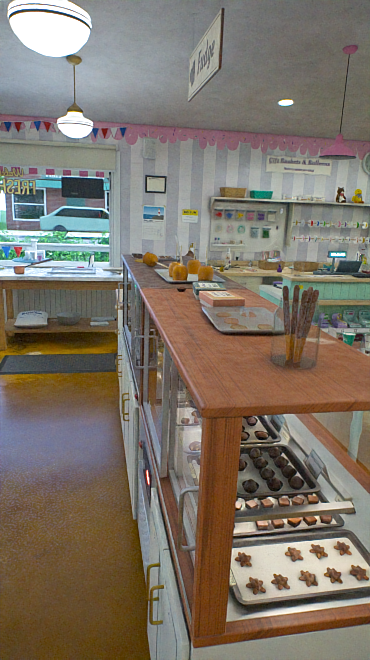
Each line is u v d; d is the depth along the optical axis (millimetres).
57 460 2994
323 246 6325
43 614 1876
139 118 5295
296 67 3993
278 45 3624
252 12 3183
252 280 5603
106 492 2684
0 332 5051
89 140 5440
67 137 5389
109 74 4169
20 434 3306
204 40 2899
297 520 1326
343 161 6064
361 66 3961
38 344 5388
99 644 1758
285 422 1292
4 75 4214
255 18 3256
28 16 1620
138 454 2215
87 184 5600
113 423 3529
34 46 1728
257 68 4020
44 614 1876
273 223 6089
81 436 3313
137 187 5678
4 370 4493
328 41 3556
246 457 1143
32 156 5346
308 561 1197
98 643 1762
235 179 5869
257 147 5815
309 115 5140
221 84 4355
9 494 2629
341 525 1321
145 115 5197
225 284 2166
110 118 5306
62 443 3207
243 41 3570
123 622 1855
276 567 1172
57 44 1706
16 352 5074
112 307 6007
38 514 2472
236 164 5823
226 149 5753
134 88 4468
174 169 5702
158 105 4895
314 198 5946
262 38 3522
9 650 1720
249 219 5966
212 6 3119
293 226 6172
